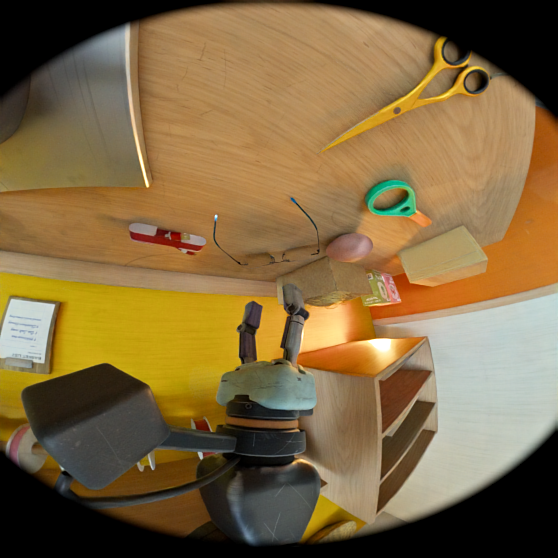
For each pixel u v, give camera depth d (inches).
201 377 12.29
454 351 16.75
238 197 6.69
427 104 2.17
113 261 11.54
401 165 4.75
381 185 5.76
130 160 3.64
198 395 11.30
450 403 13.70
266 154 4.64
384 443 7.71
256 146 4.29
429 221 7.81
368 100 2.51
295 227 9.31
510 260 12.61
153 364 10.94
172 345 12.51
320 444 8.04
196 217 7.76
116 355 9.78
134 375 9.73
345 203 7.29
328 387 9.73
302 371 3.25
